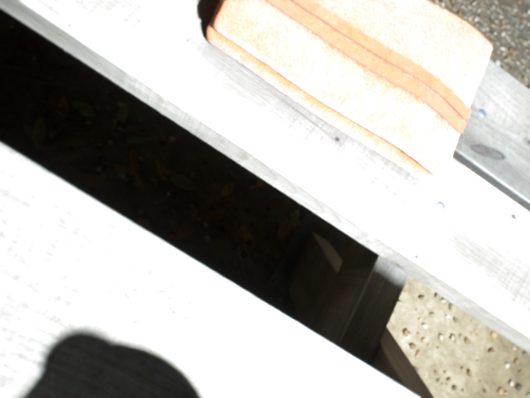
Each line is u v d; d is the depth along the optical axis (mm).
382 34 566
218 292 216
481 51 609
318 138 585
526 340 636
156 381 204
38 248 199
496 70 677
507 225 641
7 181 200
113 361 200
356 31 555
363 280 628
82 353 198
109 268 205
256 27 521
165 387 204
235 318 217
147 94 555
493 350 1127
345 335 599
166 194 977
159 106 565
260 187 1032
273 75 558
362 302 612
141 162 971
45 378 193
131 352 203
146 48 544
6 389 188
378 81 556
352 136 585
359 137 584
